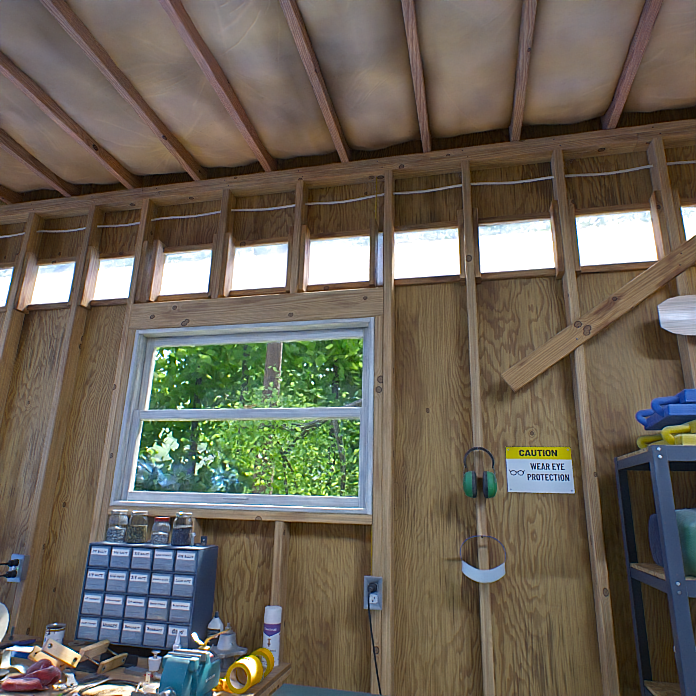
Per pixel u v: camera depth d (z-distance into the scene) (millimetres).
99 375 2674
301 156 2772
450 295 2357
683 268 2051
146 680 1709
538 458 2074
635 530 1928
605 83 2101
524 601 1946
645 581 1632
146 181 2976
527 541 2001
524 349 2211
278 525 2151
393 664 1967
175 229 2830
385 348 2262
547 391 2141
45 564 2442
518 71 2026
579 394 2024
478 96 2185
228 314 2495
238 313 2484
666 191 2173
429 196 2526
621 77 2077
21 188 2977
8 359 2784
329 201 2651
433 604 2014
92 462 2539
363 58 1987
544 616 1917
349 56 1985
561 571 1946
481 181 2484
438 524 2092
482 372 2225
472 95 2181
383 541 2037
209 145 2542
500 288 2312
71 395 2667
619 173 2336
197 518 2268
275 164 2733
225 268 2580
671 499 1467
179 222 2837
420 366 2295
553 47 1947
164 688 1419
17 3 1843
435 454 2173
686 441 1533
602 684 1819
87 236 2843
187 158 2649
